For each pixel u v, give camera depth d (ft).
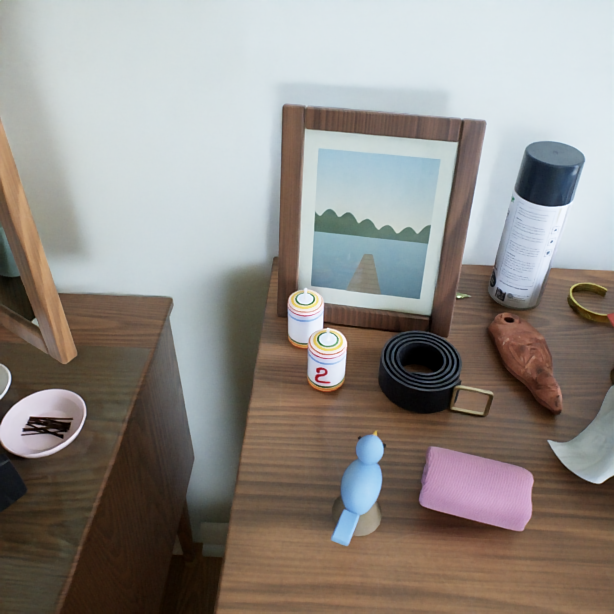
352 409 1.997
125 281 2.830
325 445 1.882
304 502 1.727
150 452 2.708
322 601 1.512
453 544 1.634
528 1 1.982
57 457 2.151
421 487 1.771
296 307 2.121
